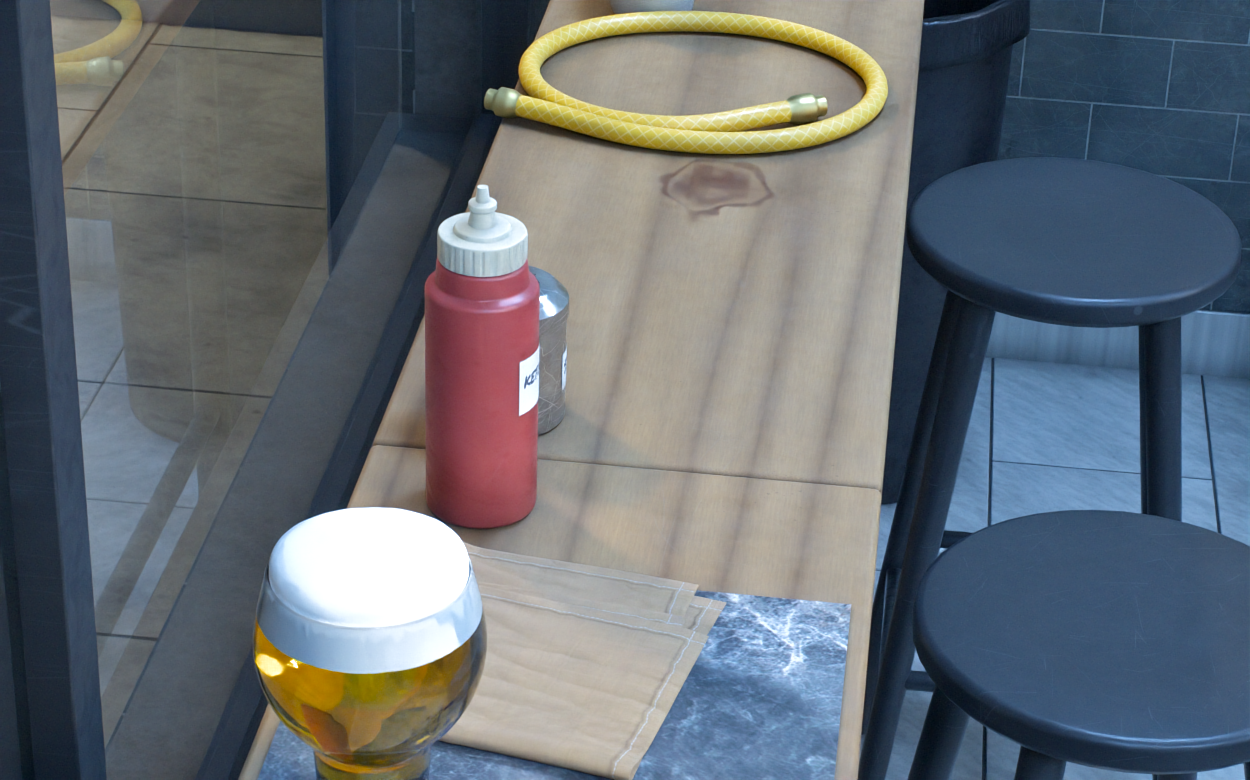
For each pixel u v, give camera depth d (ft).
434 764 4.885
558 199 6.875
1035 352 13.487
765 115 7.233
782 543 5.553
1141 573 7.371
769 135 7.120
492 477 5.497
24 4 4.717
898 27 7.918
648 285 6.495
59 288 5.046
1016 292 8.747
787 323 6.356
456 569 4.424
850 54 7.615
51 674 5.334
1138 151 12.964
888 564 10.351
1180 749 6.718
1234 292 13.244
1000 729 6.847
